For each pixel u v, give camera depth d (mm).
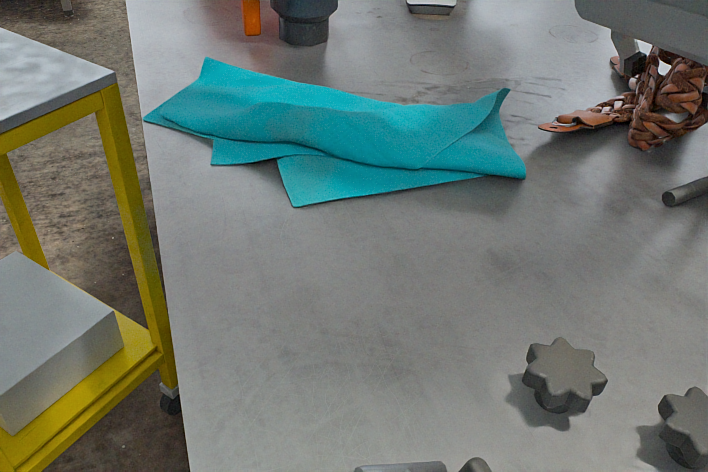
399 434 290
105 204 1854
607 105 555
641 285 378
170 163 460
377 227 411
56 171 1977
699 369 329
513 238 409
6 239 1710
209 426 289
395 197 439
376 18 717
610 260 395
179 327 335
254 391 305
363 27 693
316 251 390
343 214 421
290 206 425
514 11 757
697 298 371
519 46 669
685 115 559
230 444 282
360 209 426
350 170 457
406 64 619
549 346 302
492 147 475
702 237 419
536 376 290
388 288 366
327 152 459
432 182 452
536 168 478
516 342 338
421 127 478
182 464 1212
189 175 449
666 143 517
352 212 423
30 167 1989
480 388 313
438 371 320
